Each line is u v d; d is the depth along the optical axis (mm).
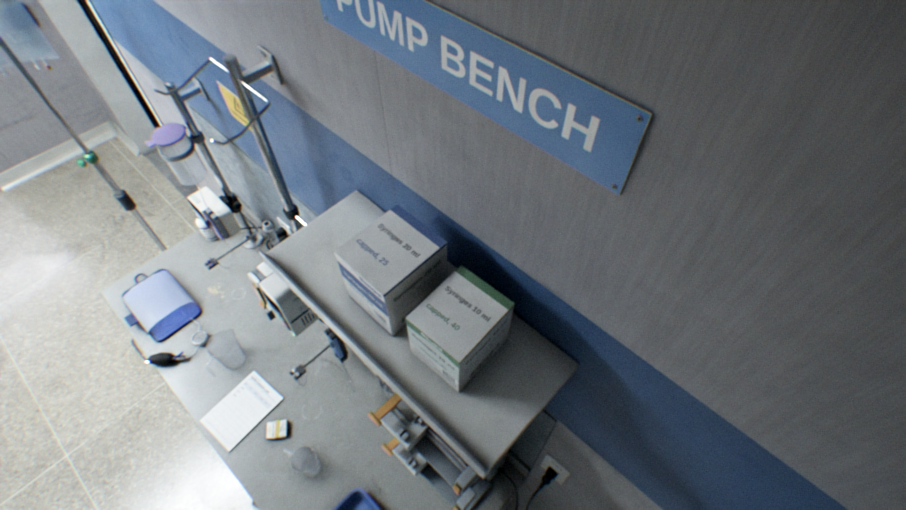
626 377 763
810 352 492
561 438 1110
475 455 752
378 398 1595
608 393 834
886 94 325
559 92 514
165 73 1665
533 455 1314
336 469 1468
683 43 399
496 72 561
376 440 1518
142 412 2465
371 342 861
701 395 658
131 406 2483
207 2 1042
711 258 509
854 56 325
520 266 788
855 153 359
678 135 452
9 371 2589
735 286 509
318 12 758
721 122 416
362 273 778
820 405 524
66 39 2826
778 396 559
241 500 2233
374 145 893
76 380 2562
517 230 732
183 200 3297
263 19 904
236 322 1755
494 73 564
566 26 466
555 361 841
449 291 782
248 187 1789
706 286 537
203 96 1479
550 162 594
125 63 2008
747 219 453
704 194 470
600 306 699
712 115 418
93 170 3462
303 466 1473
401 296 804
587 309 727
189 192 3340
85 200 3296
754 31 358
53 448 2362
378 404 1583
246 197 1916
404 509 1406
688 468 796
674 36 400
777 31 348
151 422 2437
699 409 680
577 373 869
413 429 1106
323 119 982
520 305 867
